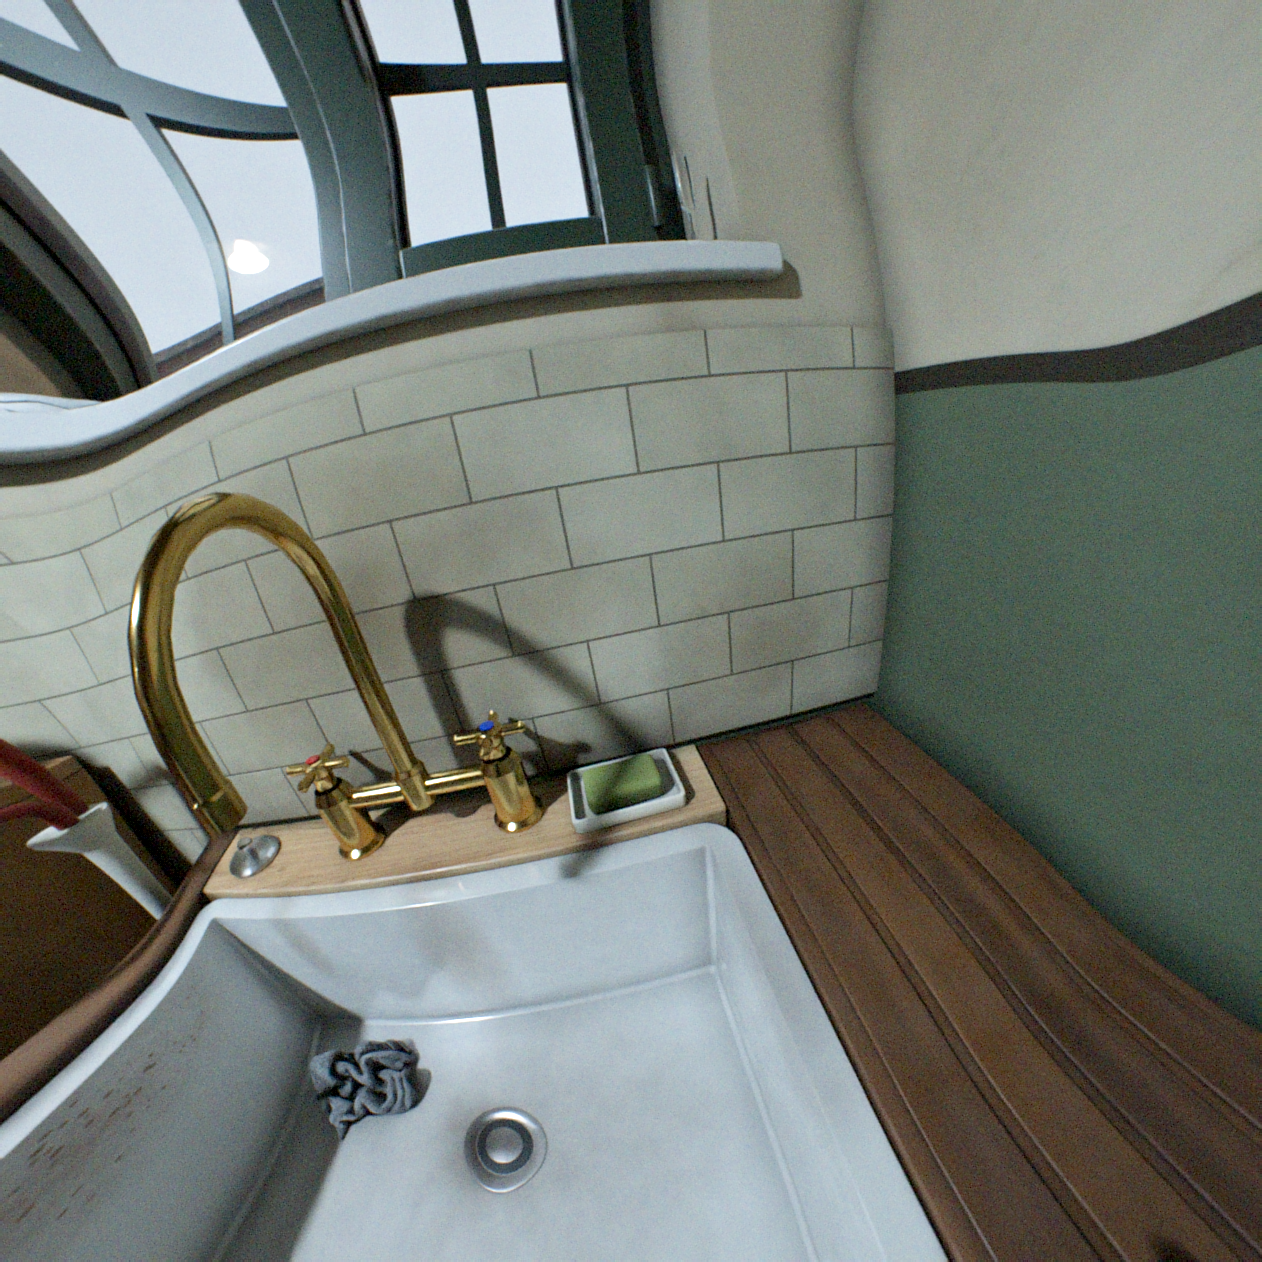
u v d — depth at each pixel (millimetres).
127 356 347
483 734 379
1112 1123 140
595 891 379
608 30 287
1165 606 174
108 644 323
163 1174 231
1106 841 224
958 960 229
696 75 256
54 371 319
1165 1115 140
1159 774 184
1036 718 296
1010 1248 121
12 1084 211
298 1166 273
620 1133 306
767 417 369
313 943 356
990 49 185
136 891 311
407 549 360
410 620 385
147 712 136
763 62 240
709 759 479
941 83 204
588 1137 304
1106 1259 123
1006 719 329
